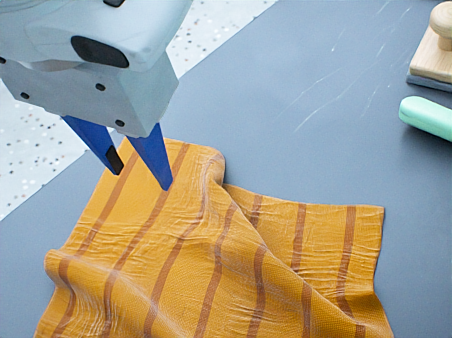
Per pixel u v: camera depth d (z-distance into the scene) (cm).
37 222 87.7
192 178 88.6
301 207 85.2
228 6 238.1
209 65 98.1
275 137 90.9
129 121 59.1
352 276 80.0
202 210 85.6
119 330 78.9
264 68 96.9
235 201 86.4
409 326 76.6
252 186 87.5
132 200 88.0
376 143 89.0
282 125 91.8
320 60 96.7
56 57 52.1
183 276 82.1
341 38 98.4
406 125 90.0
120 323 78.8
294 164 88.6
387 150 88.3
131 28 49.7
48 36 50.4
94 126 68.7
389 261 80.7
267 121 92.3
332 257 81.5
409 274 79.7
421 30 97.9
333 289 79.2
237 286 80.6
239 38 100.2
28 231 87.2
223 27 233.3
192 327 78.7
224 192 83.9
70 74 56.6
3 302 82.6
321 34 99.1
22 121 221.0
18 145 216.4
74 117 65.8
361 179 86.6
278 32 100.1
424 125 86.6
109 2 50.0
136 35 49.6
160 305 80.2
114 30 49.6
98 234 85.8
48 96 61.0
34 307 81.9
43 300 82.2
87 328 79.6
